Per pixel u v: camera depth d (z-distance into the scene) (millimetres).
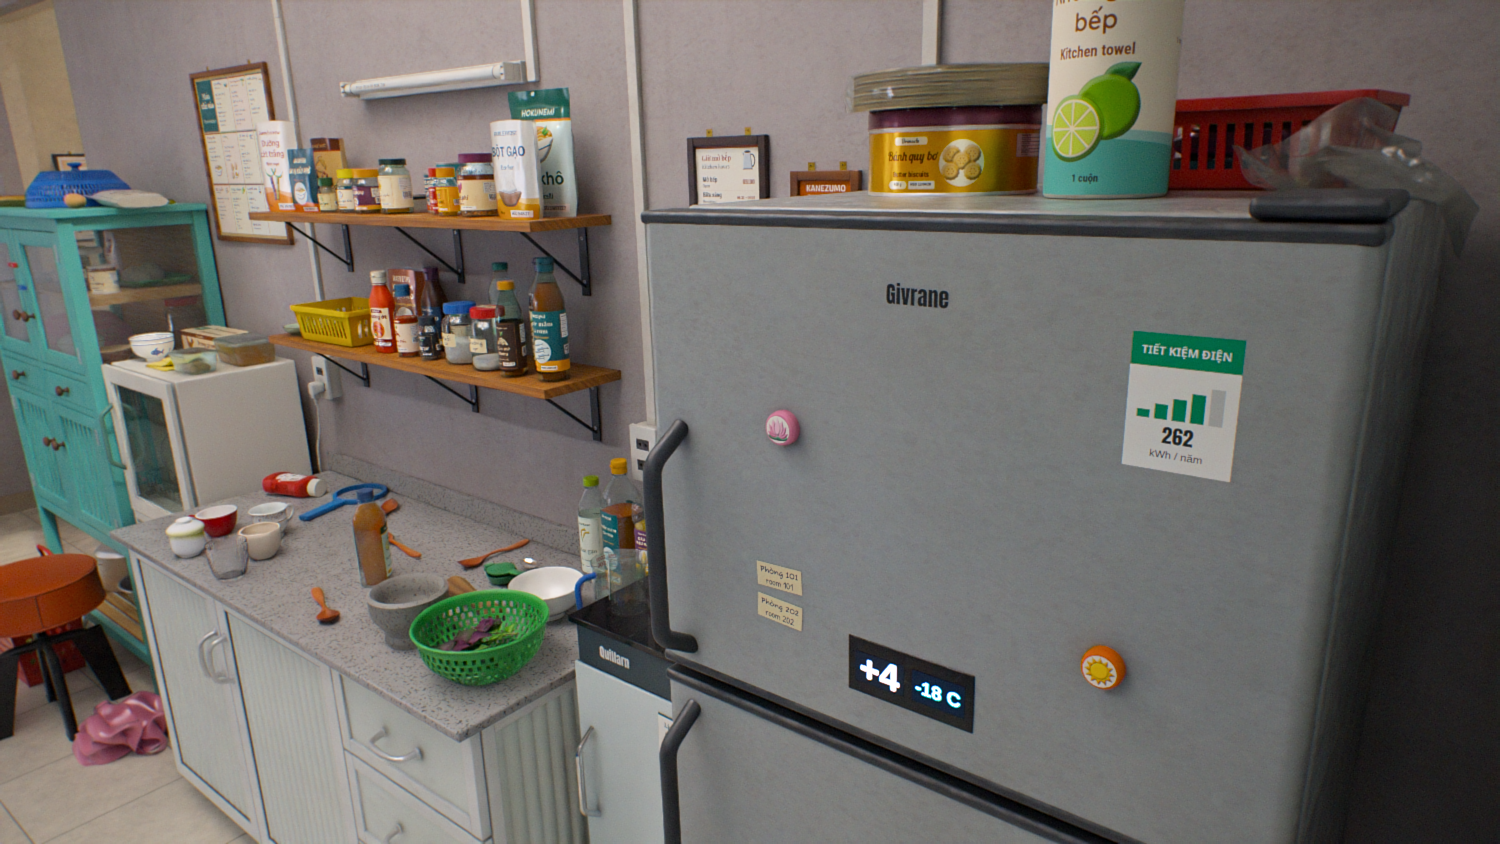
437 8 2095
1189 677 673
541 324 1858
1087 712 729
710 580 958
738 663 960
